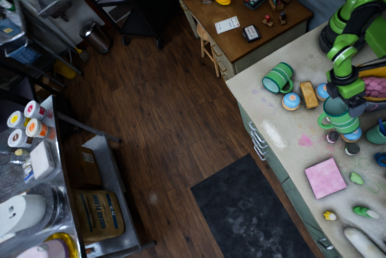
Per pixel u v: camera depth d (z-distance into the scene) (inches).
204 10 55.01
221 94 78.58
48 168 44.72
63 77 113.54
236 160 68.83
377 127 26.69
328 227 27.40
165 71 90.83
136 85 93.42
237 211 63.44
